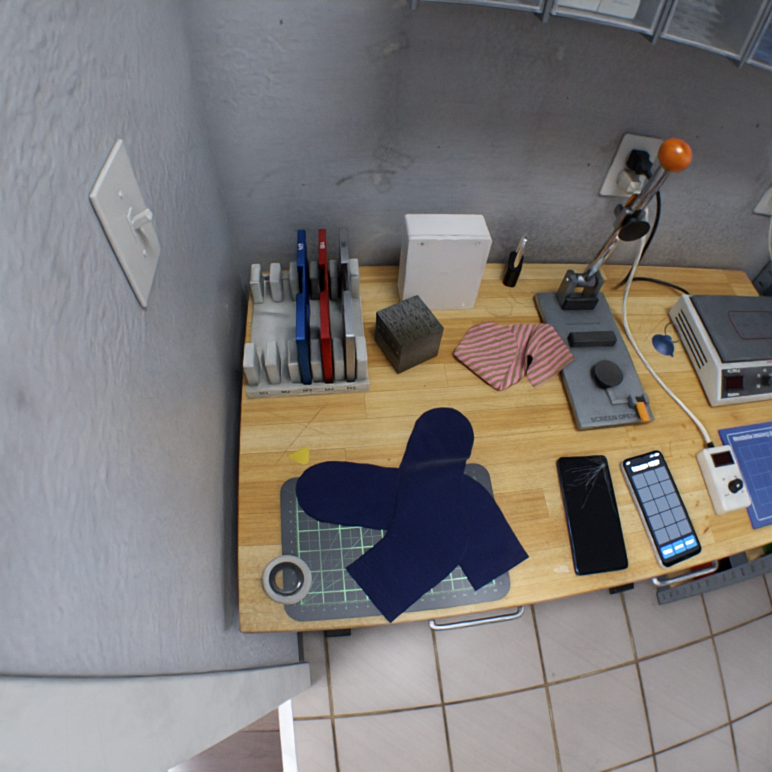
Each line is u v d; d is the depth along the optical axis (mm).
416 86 551
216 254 628
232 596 574
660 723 1142
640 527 604
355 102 562
